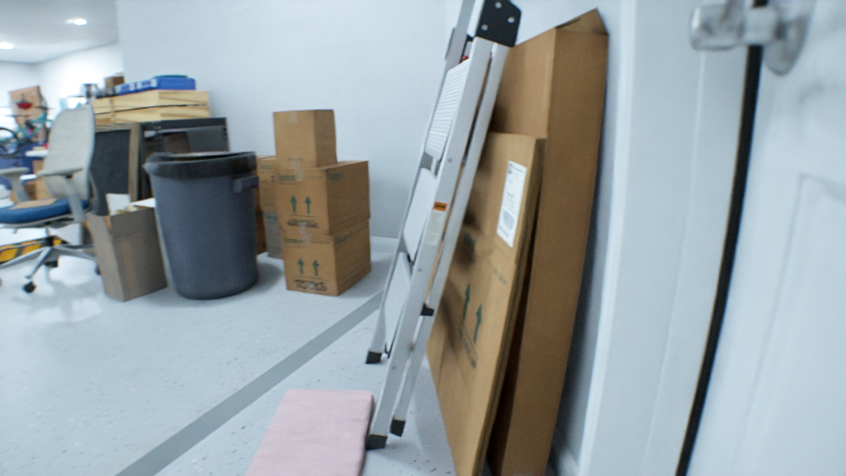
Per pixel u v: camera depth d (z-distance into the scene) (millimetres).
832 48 210
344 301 2191
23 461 1087
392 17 2544
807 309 219
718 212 364
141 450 1146
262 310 2094
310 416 1268
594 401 488
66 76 9361
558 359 922
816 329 207
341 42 2729
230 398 1402
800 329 225
